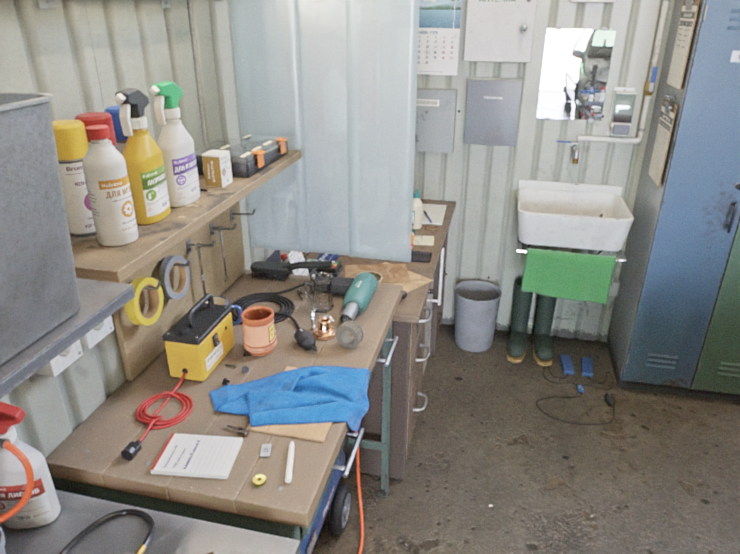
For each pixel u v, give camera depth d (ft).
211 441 3.792
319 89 7.796
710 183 7.521
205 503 3.452
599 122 8.966
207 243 5.409
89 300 2.548
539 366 9.780
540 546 6.490
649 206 8.374
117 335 4.283
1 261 1.998
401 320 6.334
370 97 7.687
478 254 10.369
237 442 3.784
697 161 7.446
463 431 8.271
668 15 8.160
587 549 6.452
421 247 8.082
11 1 3.097
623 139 8.838
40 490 3.179
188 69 4.896
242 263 6.214
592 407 8.772
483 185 9.806
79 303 2.446
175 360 4.387
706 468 7.593
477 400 8.928
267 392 4.211
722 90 7.043
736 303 8.098
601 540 6.561
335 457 3.839
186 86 4.894
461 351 10.199
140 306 4.461
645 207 8.597
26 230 2.089
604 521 6.807
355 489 7.267
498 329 10.878
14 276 2.064
